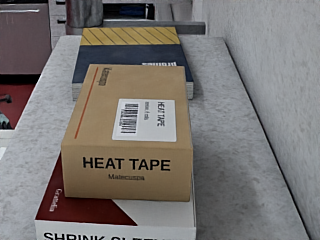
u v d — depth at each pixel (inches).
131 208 12.48
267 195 15.92
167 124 13.05
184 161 12.12
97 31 28.49
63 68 25.77
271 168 17.33
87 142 12.24
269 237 14.11
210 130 19.80
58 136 19.41
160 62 24.04
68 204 12.63
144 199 12.73
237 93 22.95
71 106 21.77
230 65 26.12
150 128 12.86
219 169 17.30
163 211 12.37
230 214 15.08
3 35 172.13
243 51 25.04
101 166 12.35
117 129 12.82
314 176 14.36
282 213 15.08
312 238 14.42
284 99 17.62
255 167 17.39
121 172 12.39
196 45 28.95
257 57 21.91
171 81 15.59
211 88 23.45
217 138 19.23
